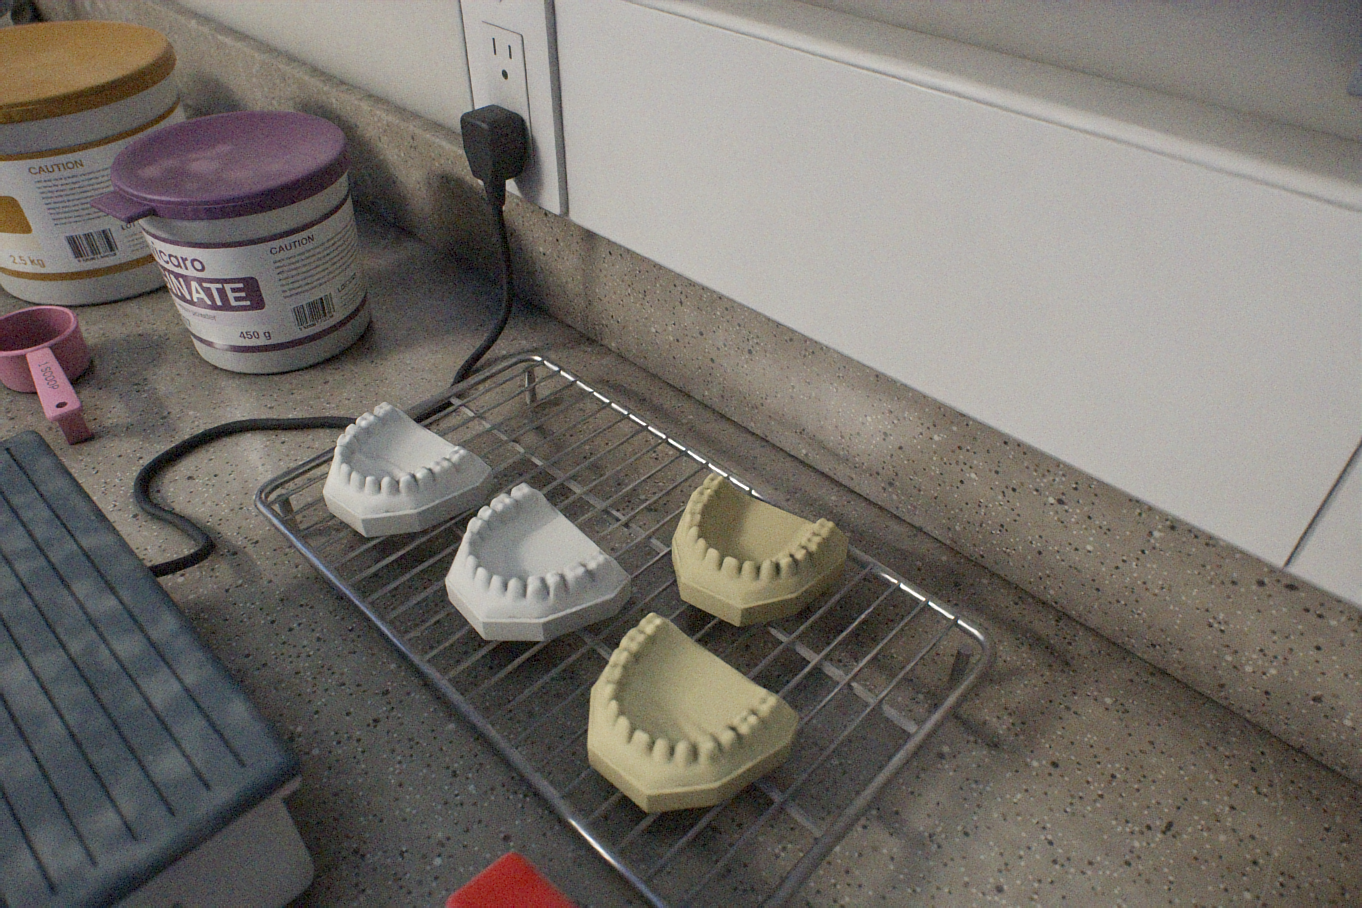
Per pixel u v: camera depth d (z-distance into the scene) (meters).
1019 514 0.420
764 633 0.421
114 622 0.300
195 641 0.295
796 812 0.326
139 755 0.265
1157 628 0.396
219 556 0.456
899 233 0.365
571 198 0.504
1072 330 0.333
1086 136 0.298
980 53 0.343
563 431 0.482
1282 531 0.312
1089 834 0.350
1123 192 0.298
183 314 0.557
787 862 0.341
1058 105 0.305
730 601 0.378
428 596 0.437
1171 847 0.346
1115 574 0.398
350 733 0.381
